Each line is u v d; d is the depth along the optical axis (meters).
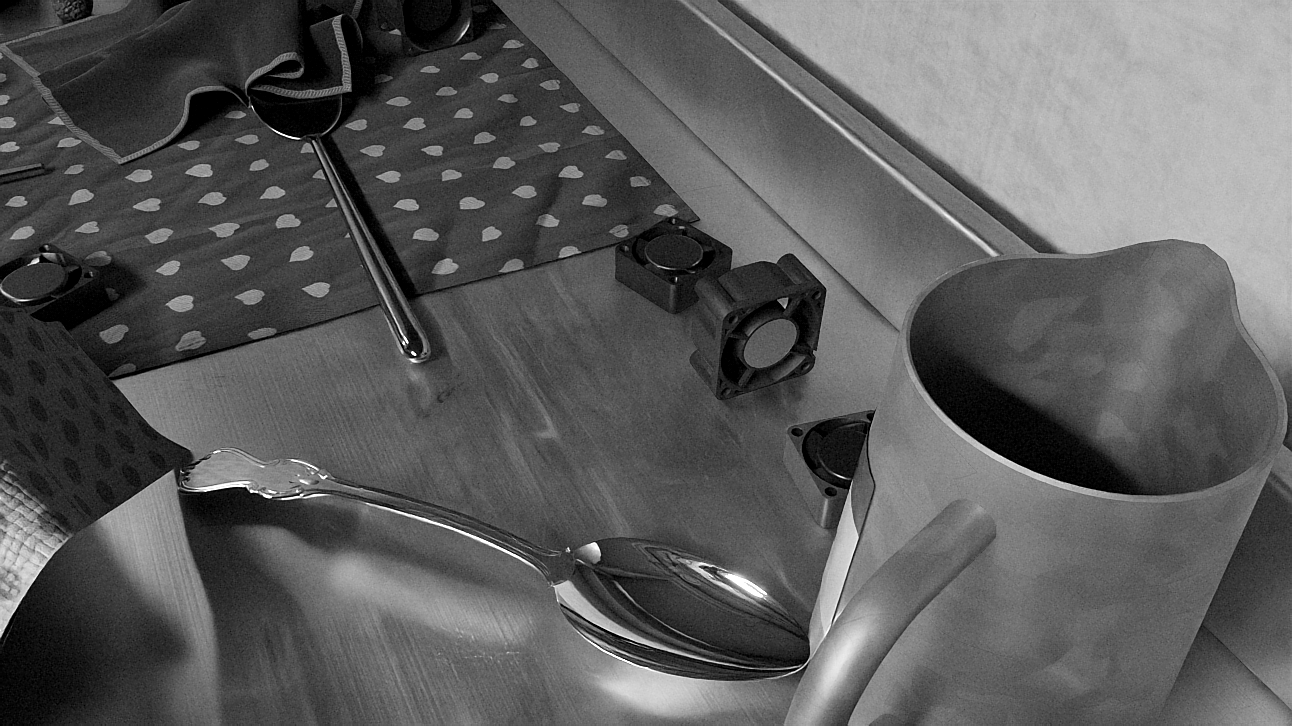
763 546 0.347
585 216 0.476
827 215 0.445
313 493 0.336
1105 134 0.444
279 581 0.332
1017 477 0.216
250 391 0.392
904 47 0.539
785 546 0.347
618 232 0.468
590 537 0.348
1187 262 0.274
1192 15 0.394
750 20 0.656
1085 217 0.466
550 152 0.513
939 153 0.538
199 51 0.550
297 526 0.348
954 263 0.382
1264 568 0.301
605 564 0.330
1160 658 0.245
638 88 0.563
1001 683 0.247
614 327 0.423
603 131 0.529
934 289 0.258
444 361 0.407
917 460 0.235
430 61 0.576
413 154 0.509
